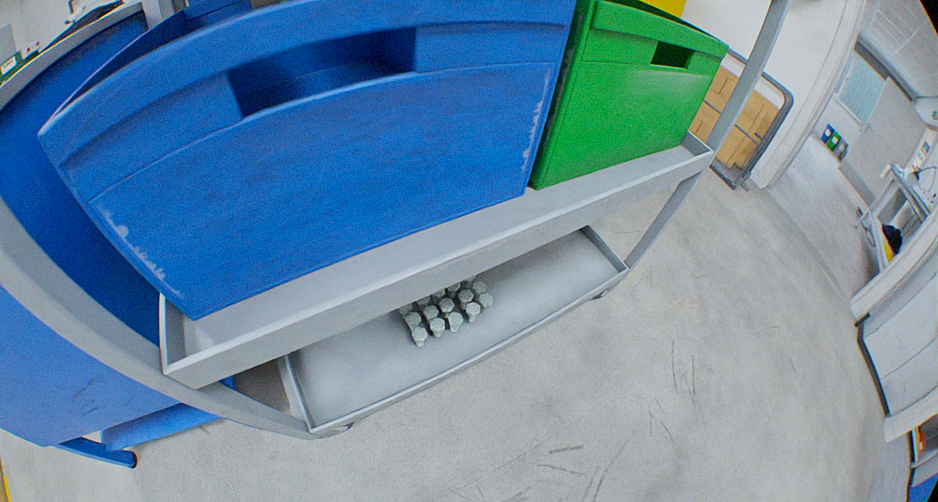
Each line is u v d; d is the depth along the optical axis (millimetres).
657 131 359
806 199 1436
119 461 369
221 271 196
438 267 233
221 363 184
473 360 530
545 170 305
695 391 673
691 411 641
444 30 151
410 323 546
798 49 744
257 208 178
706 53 265
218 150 136
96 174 93
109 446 354
